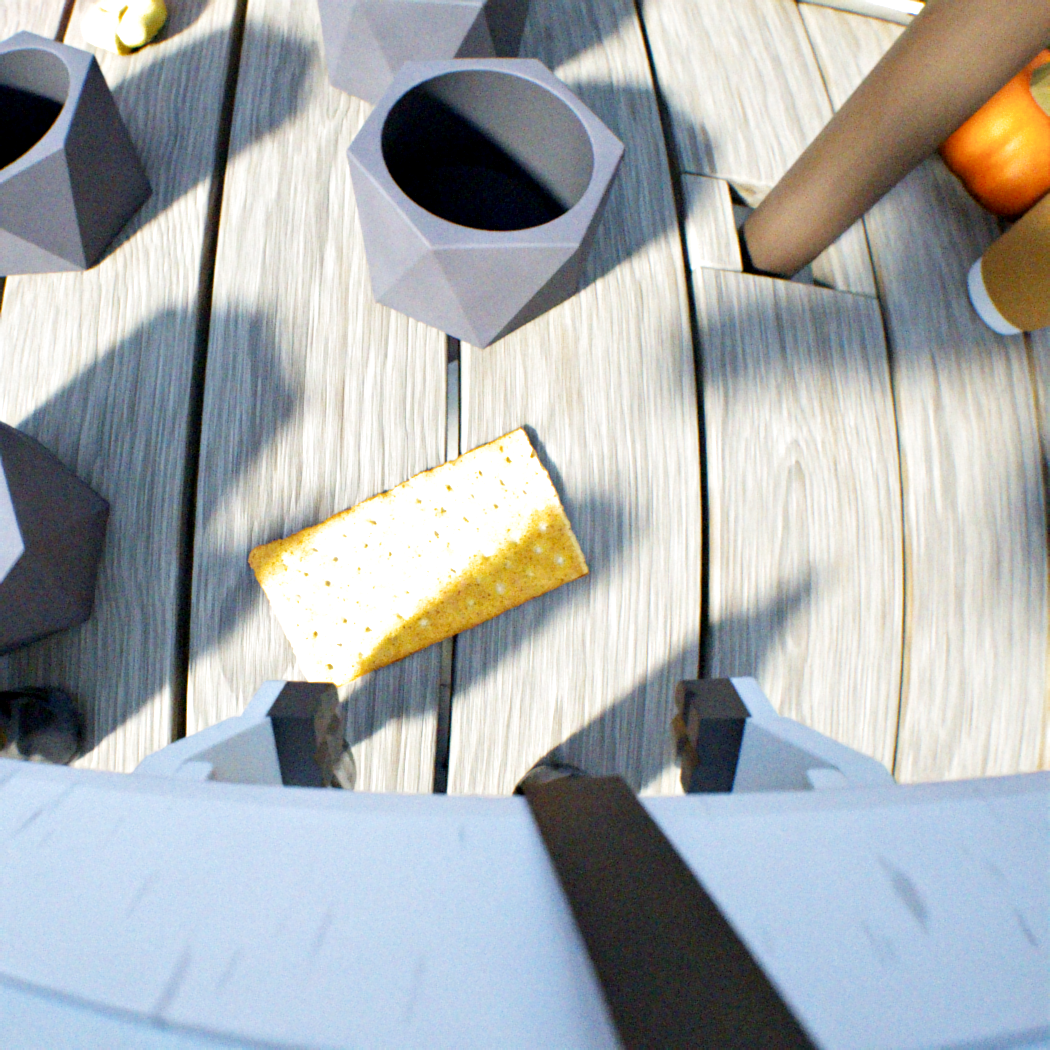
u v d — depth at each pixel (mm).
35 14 295
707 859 60
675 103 255
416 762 262
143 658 275
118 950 60
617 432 257
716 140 253
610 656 255
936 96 129
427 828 73
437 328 262
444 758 968
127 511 277
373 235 224
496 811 74
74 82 210
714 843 62
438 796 80
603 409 257
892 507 241
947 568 237
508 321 238
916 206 240
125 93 285
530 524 255
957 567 236
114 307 281
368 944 59
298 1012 52
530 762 257
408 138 224
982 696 233
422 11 202
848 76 244
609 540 256
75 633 279
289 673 268
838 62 245
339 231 271
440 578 259
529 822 71
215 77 280
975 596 235
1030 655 229
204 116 280
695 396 254
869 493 243
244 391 273
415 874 67
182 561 280
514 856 67
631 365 256
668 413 254
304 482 270
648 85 257
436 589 258
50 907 67
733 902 54
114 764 275
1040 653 229
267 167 276
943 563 237
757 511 249
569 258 197
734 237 252
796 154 248
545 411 260
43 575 225
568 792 75
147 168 282
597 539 257
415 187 256
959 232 236
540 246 191
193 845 75
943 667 236
